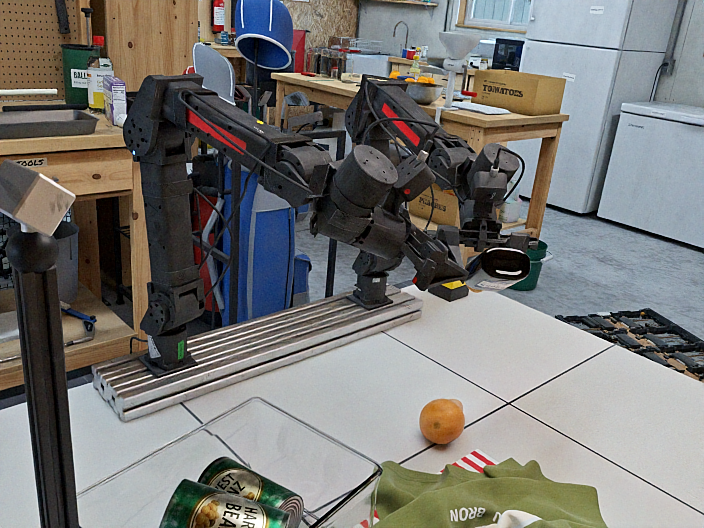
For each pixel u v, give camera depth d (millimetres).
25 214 347
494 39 5720
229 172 2167
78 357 2132
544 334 1363
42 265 372
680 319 3264
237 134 812
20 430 929
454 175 1021
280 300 2314
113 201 2715
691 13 4719
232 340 1143
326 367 1163
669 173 4356
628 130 4508
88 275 2641
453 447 979
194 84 885
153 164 913
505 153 998
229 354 1097
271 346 1135
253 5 1774
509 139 3376
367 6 7089
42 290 384
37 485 436
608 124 4640
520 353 1276
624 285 3637
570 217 4847
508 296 3349
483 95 3611
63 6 2262
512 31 5819
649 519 870
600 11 4432
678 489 933
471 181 957
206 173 2403
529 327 1389
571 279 3653
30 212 349
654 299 3482
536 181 3818
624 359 1290
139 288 2199
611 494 910
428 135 1078
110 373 1014
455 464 941
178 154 928
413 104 1165
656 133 4371
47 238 373
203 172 2413
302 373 1138
